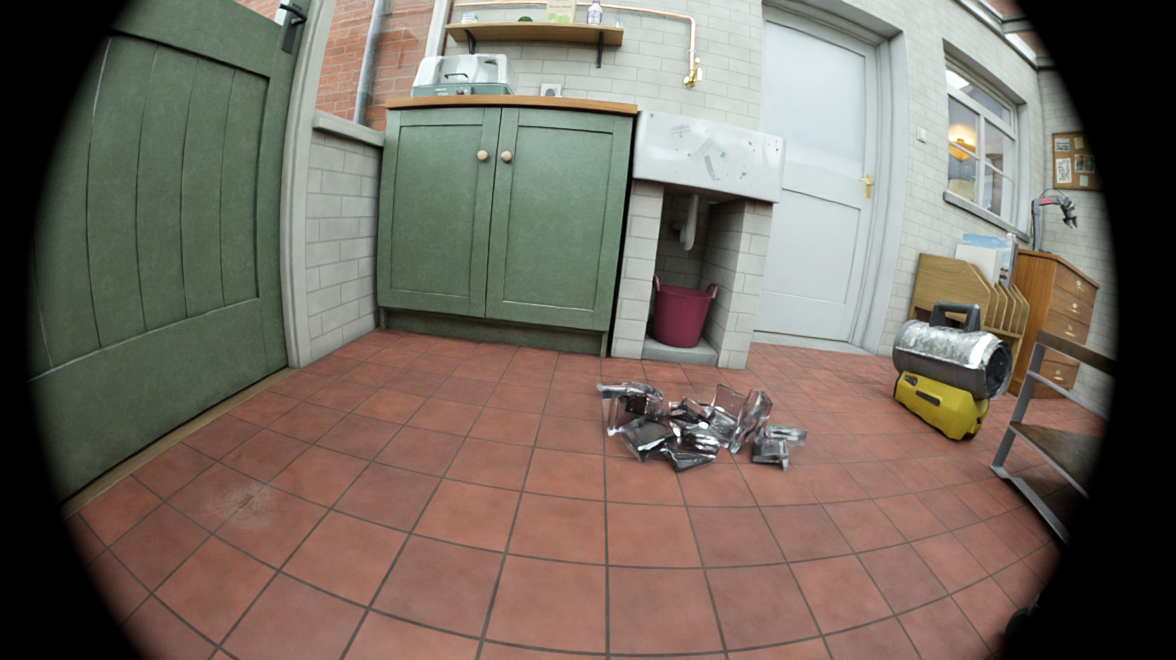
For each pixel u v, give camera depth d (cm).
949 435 83.7
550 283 131.6
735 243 133.8
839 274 197.9
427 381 103.8
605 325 133.4
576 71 156.5
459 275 132.7
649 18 146.9
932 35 126.1
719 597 43.0
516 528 55.2
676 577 47.1
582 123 116.8
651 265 132.8
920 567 40.6
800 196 188.9
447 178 124.3
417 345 130.9
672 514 61.2
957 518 49.7
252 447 59.1
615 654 34.6
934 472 68.0
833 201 187.5
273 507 46.7
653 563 49.9
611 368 130.0
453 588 41.9
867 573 42.8
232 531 38.7
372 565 42.4
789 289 202.7
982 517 47.4
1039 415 94.9
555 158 120.9
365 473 61.5
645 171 119.1
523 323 137.3
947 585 34.6
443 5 144.4
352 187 112.7
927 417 94.9
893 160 164.5
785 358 160.2
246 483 49.4
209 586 28.2
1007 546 36.4
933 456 75.5
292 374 93.3
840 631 33.5
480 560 47.7
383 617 34.8
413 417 83.9
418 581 41.8
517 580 45.1
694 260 175.7
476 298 133.7
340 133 96.0
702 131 114.0
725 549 52.5
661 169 118.6
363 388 93.5
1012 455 68.3
